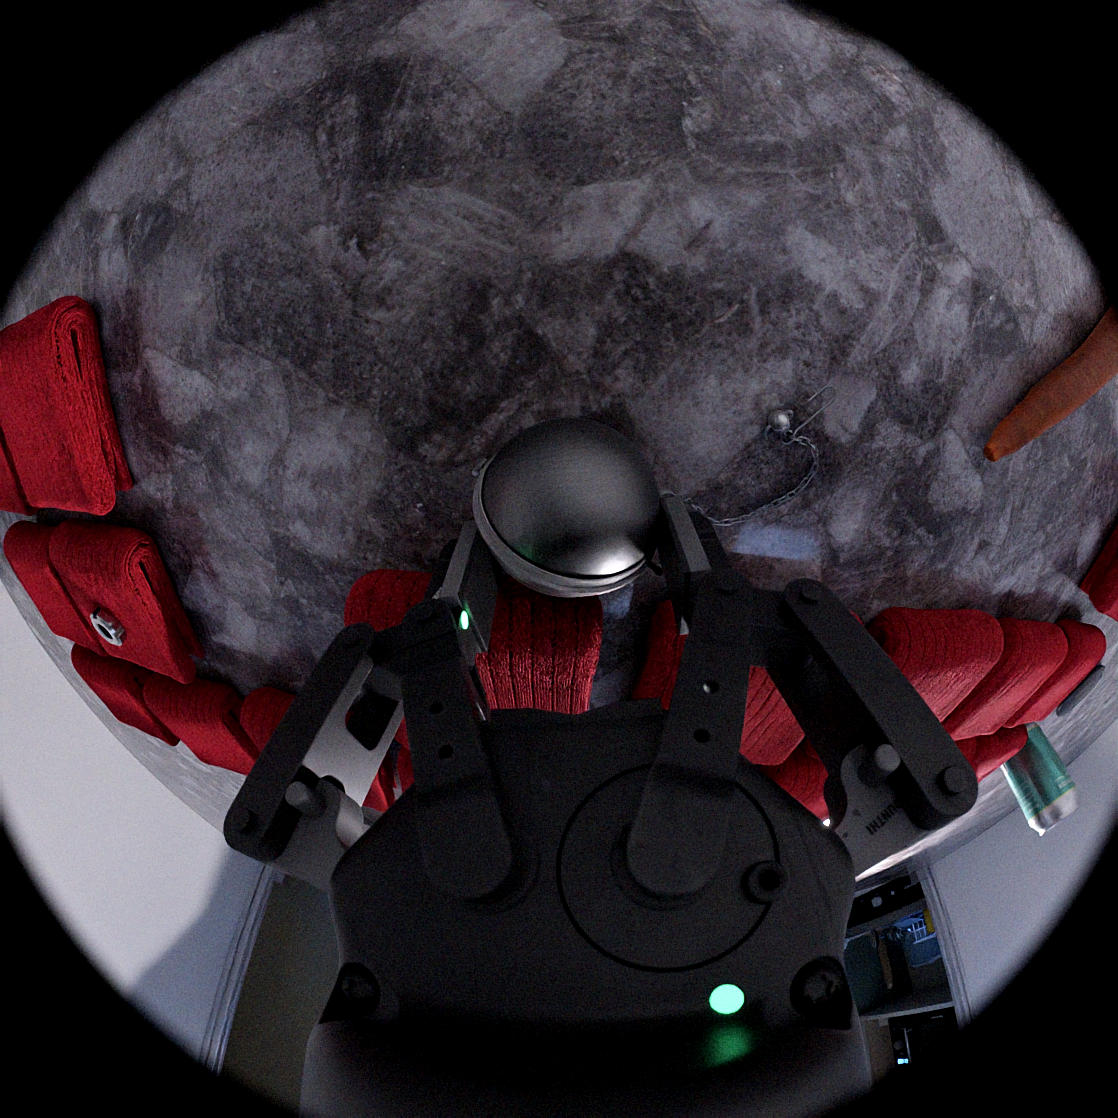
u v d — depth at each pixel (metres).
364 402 0.129
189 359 0.114
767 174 0.081
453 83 0.068
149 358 0.111
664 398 0.126
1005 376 0.101
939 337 0.100
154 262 0.089
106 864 0.297
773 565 0.160
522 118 0.076
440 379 0.125
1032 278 0.074
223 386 0.122
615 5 0.050
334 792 0.068
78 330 0.085
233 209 0.084
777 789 0.054
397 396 0.128
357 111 0.071
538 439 0.101
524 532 0.099
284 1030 0.978
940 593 0.166
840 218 0.085
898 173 0.070
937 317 0.096
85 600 0.147
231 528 0.160
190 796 0.466
